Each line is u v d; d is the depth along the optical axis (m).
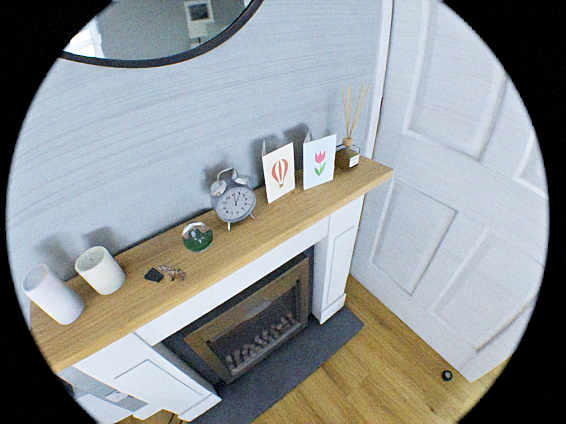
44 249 0.450
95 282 0.431
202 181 0.612
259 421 1.030
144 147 0.486
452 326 1.028
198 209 0.648
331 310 1.302
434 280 1.016
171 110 0.481
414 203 0.954
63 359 0.356
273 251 0.705
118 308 0.436
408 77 0.745
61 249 0.475
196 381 0.856
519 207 0.610
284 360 1.197
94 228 0.502
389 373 1.136
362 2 0.599
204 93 0.503
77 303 0.424
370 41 0.694
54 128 0.366
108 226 0.521
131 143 0.466
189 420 0.988
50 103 0.341
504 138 0.578
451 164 0.753
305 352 1.219
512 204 0.627
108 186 0.479
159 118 0.475
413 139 0.835
